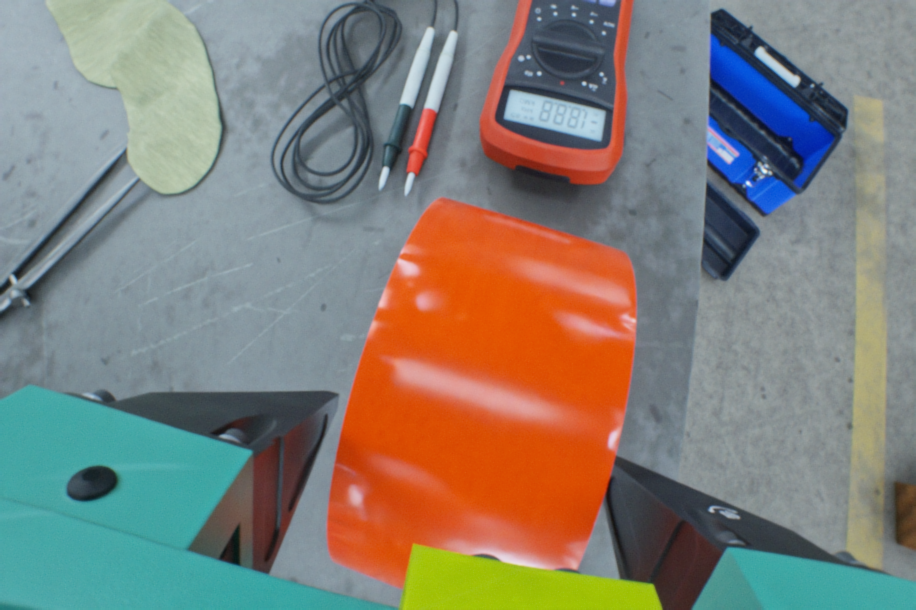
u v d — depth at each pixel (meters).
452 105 0.279
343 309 0.257
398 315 0.118
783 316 1.098
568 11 0.244
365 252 0.263
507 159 0.242
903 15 1.254
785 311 1.101
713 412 1.064
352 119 0.264
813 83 1.170
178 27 0.296
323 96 0.286
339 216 0.269
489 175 0.268
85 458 0.058
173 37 0.292
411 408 0.112
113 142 0.291
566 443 0.108
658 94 0.274
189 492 0.058
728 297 1.117
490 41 0.287
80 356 0.261
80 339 0.264
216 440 0.069
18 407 0.063
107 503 0.053
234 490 0.063
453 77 0.283
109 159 0.288
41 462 0.055
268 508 0.084
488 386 0.112
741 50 1.076
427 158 0.273
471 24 0.291
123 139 0.291
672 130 0.268
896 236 1.121
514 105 0.236
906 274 1.099
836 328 1.083
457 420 0.111
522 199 0.264
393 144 0.264
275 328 0.258
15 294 0.261
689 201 0.259
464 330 0.116
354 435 0.113
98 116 0.296
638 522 0.103
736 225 1.150
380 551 0.121
